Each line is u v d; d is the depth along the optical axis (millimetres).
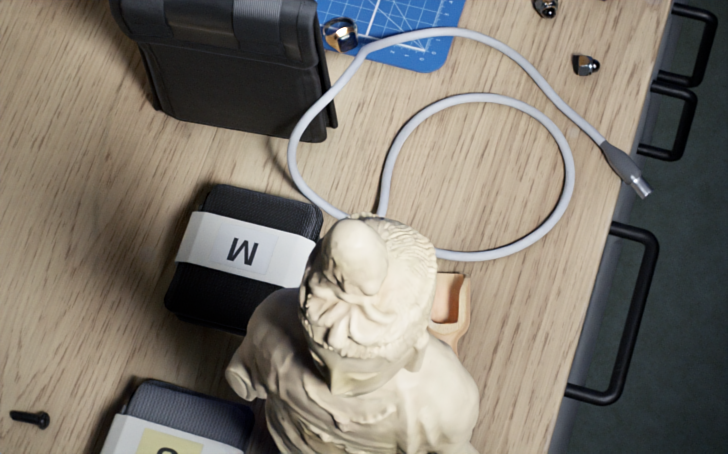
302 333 696
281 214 1022
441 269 1034
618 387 1088
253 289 1004
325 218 1052
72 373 1019
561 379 1001
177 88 1032
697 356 1923
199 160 1073
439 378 691
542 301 1022
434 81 1088
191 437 965
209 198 1032
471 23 1104
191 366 1016
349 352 626
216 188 1034
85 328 1030
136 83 1099
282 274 1003
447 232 1044
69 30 1118
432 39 1097
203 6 922
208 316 1002
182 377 1014
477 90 1084
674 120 2048
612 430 1893
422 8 1107
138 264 1046
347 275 599
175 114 1070
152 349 1022
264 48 946
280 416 763
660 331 1938
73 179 1073
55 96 1098
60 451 999
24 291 1042
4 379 1019
